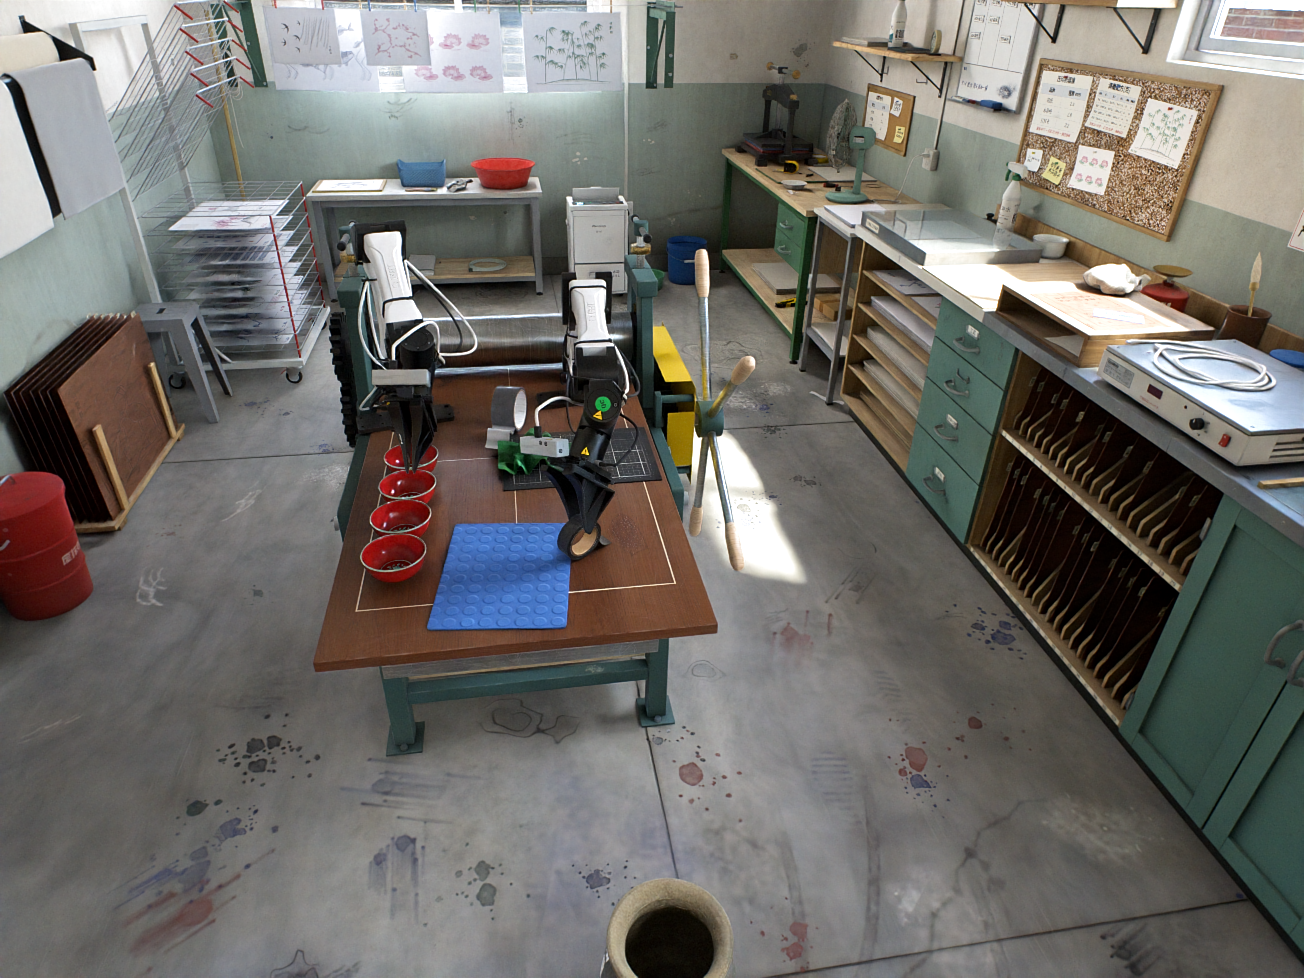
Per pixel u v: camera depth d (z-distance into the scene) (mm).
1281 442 1709
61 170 2728
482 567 1343
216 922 1715
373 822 1924
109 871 1807
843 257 4070
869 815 1967
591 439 1316
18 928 1696
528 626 1224
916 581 2743
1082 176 2911
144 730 2143
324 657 1164
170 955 1656
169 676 2309
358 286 1800
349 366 1962
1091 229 2907
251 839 1880
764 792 2017
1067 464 2271
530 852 1866
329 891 1778
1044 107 3089
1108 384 2047
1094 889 1816
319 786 2006
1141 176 2645
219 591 2628
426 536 1419
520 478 1584
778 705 2260
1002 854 1885
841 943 1703
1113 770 2094
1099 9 2797
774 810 1973
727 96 5100
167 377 3745
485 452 1673
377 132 4887
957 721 2224
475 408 1843
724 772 2065
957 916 1757
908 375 3201
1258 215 2260
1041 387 2360
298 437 3507
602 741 2142
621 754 2107
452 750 2107
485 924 1723
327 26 4300
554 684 2093
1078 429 2228
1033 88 3138
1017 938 1723
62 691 2253
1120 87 2706
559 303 5014
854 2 4669
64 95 2782
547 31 4614
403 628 1219
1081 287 2415
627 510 1501
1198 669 1820
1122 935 1729
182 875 1803
